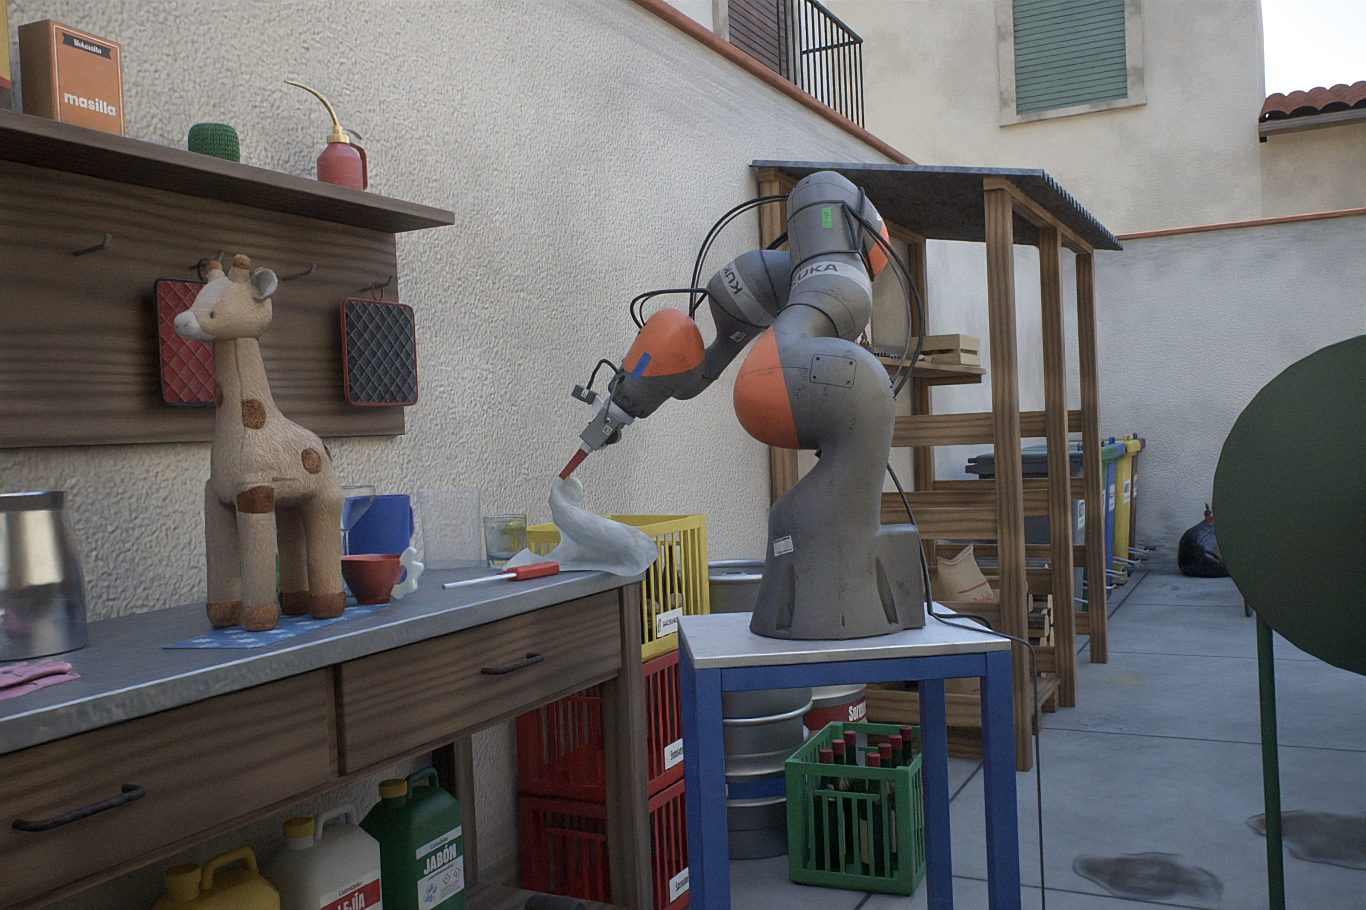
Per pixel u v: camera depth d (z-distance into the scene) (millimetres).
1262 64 13382
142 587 1836
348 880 1906
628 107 3243
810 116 4487
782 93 4243
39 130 1525
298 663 1454
